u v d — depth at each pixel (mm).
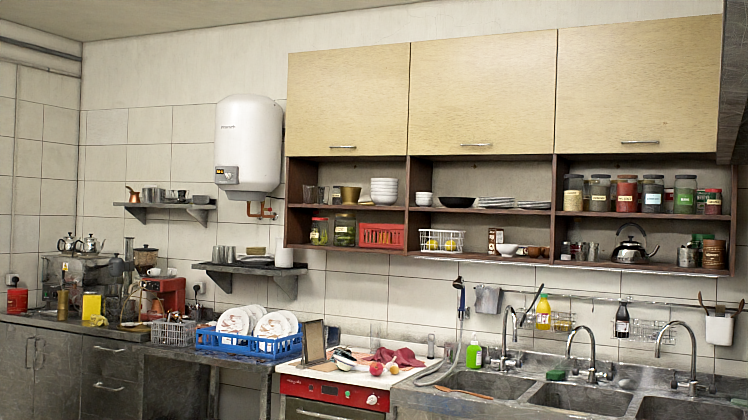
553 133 2998
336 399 3107
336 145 3493
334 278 3863
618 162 3182
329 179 3884
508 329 3406
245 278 4143
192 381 4075
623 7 3190
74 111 4783
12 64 4352
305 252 3953
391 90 3359
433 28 3620
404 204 3670
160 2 3818
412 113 3305
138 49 4580
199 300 4304
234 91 4209
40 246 4571
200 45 4339
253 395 4099
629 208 2898
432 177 3600
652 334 2986
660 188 2845
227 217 4214
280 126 3859
